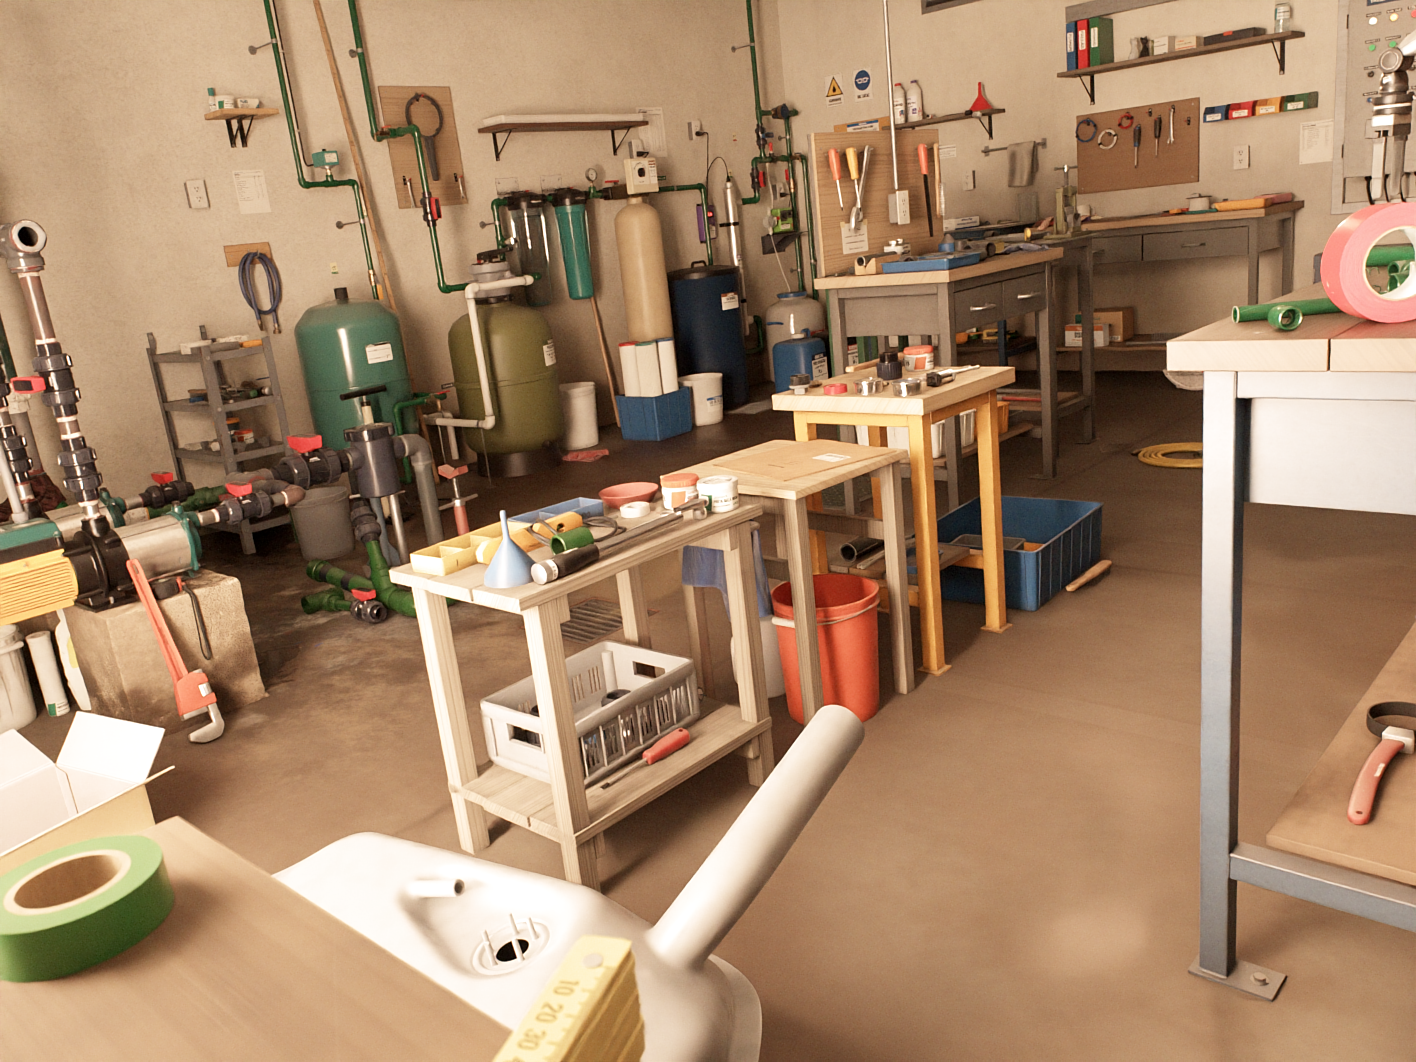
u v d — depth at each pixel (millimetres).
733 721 2171
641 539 1936
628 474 5168
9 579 2566
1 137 4177
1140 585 3044
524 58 5873
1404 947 1558
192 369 4776
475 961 1201
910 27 6718
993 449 2719
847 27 6998
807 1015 1558
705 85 6879
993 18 6367
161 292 4651
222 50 4736
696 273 6400
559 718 1776
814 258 7562
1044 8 6163
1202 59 5705
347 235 5237
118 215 4501
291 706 2871
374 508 3981
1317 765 1635
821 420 2654
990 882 1811
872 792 2129
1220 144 5755
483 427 5112
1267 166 5638
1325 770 1619
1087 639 2726
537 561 1874
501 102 5794
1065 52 6151
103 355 4511
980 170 6664
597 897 1243
